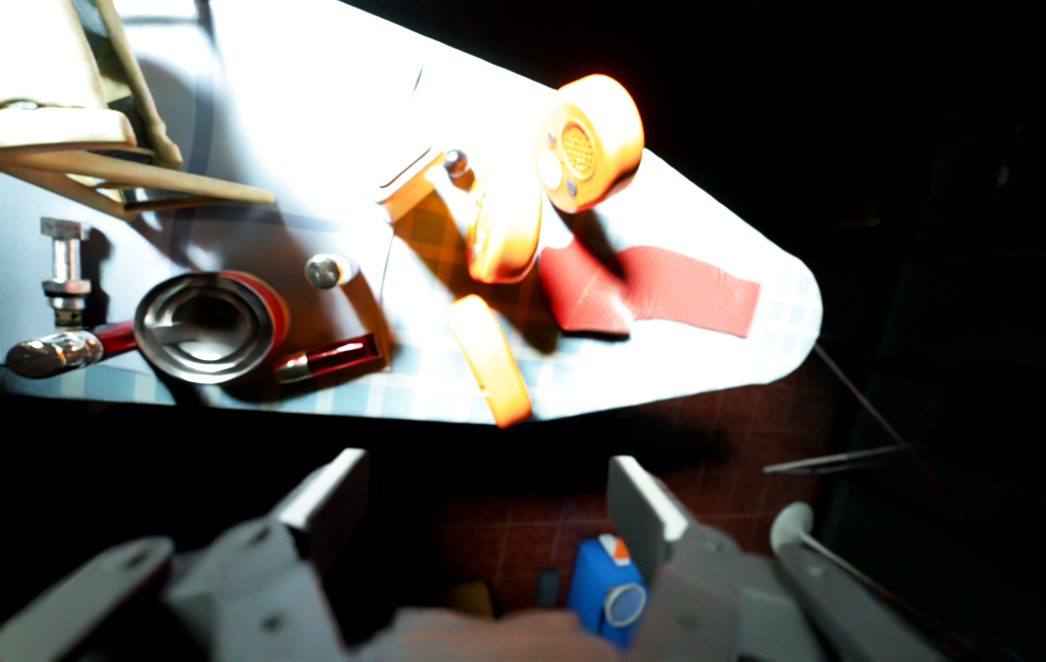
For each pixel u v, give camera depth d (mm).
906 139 1807
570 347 387
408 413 342
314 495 85
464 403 359
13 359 186
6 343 245
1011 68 1553
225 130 266
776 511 1935
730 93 1436
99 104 132
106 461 982
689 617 52
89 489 979
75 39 128
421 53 298
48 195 242
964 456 1279
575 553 1545
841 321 1864
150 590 60
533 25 1159
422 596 1253
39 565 970
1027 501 1219
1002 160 1565
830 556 1798
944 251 1727
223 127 266
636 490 97
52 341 194
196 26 252
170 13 247
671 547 80
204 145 264
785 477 1915
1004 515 1265
